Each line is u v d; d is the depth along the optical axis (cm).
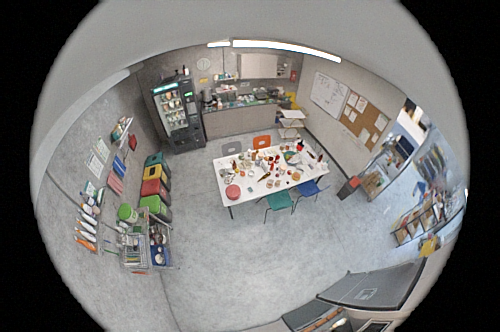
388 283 45.0
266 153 235.5
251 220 231.4
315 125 362.1
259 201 256.2
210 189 269.8
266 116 361.8
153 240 170.1
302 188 225.5
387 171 193.0
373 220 212.6
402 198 236.1
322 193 266.6
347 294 85.4
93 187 79.1
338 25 8.6
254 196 182.7
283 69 315.5
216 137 365.9
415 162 335.2
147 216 136.9
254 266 178.5
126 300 47.8
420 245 111.8
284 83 357.4
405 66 6.9
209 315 113.8
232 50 249.0
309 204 251.0
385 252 154.4
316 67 276.1
